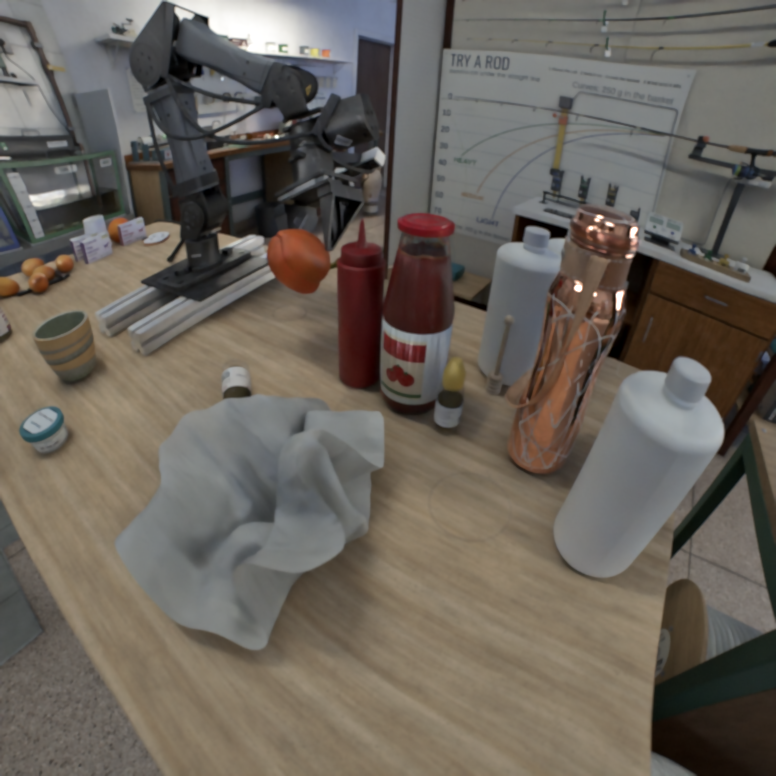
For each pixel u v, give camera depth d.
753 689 0.357
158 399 0.490
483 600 0.314
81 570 0.291
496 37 1.689
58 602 0.267
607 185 1.793
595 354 0.334
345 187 0.523
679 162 1.543
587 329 0.319
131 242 1.007
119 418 0.454
